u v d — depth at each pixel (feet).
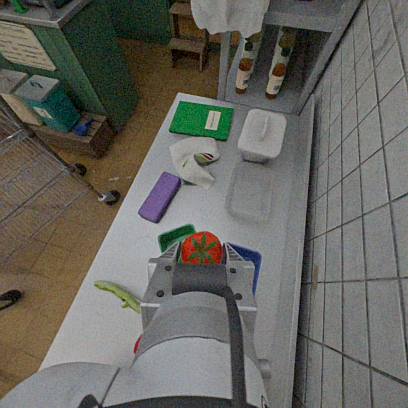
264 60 3.280
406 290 0.692
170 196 1.837
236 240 1.755
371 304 0.819
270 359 1.397
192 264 0.541
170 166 2.091
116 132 5.944
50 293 4.152
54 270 4.345
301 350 1.239
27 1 3.609
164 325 0.364
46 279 4.268
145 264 1.674
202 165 2.081
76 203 5.022
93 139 5.142
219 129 2.239
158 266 0.607
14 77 4.702
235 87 3.003
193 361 0.290
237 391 0.175
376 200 0.942
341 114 1.535
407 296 0.684
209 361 0.292
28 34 3.855
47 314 3.990
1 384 3.535
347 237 1.082
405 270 0.714
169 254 0.759
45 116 4.704
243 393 0.174
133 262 1.682
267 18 1.935
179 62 7.449
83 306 1.545
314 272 1.324
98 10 4.242
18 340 3.810
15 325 3.914
